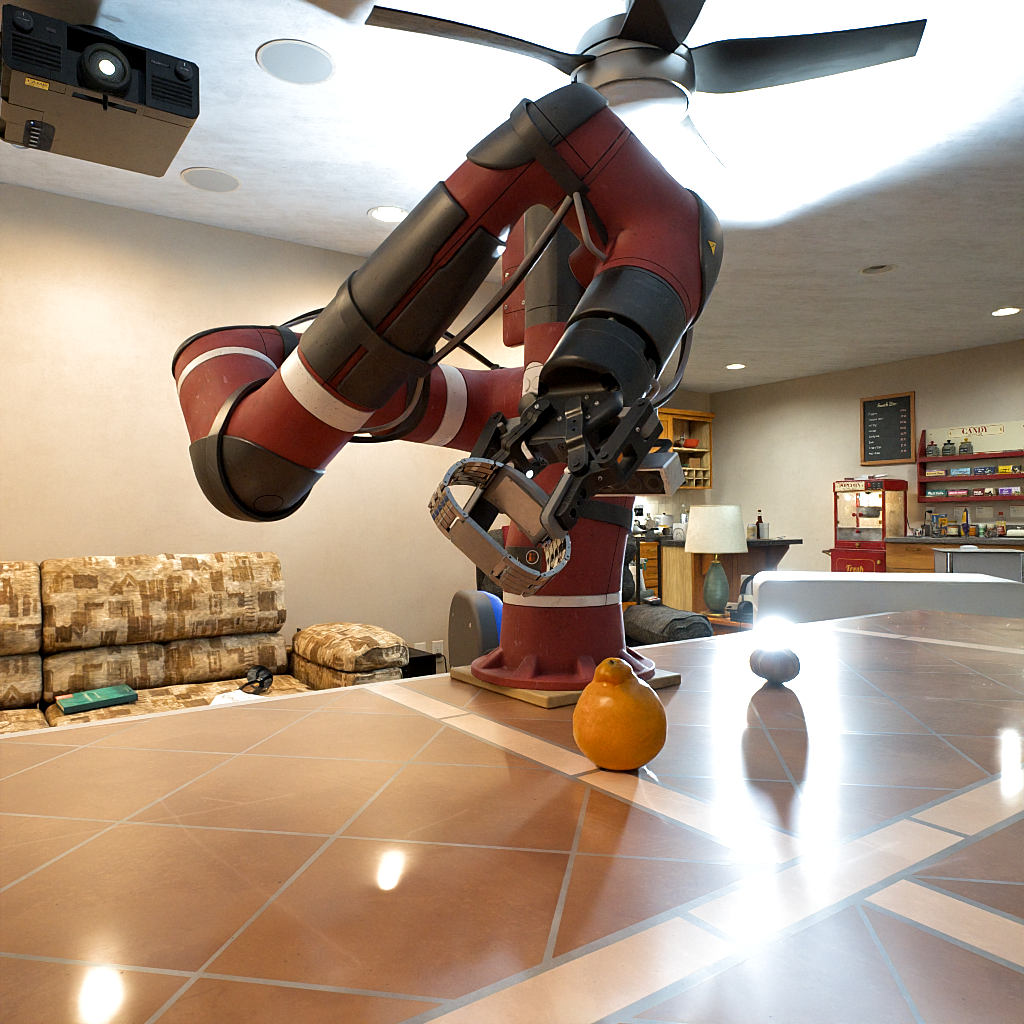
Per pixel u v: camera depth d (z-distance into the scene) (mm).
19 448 3155
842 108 2613
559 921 361
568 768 582
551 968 323
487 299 4490
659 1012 294
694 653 1069
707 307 5077
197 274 3563
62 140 2264
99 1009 298
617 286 565
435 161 2975
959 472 6390
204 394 740
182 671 2998
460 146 2857
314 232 3698
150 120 2156
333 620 3927
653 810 497
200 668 3030
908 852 432
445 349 659
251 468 689
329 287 3932
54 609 2792
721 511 3715
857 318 5391
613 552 845
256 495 704
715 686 859
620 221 596
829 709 753
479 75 2401
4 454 3125
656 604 3738
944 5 2089
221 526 3613
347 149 2873
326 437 686
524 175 585
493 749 631
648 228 591
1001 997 301
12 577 2755
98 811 503
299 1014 294
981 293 4807
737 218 3568
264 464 686
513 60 2324
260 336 813
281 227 3632
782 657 859
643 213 592
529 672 809
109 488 3344
